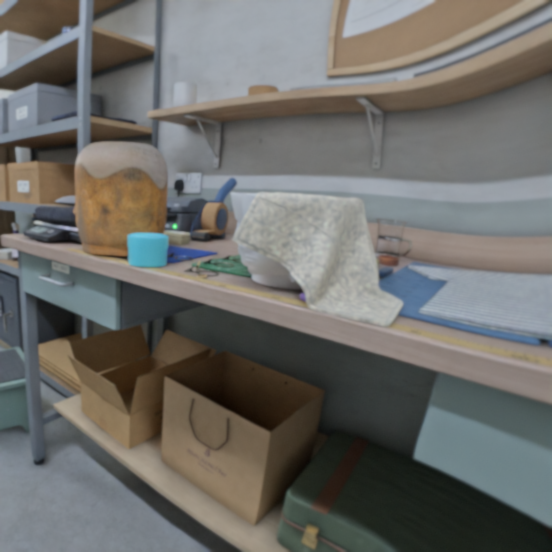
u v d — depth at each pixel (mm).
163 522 1216
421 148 1012
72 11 1841
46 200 1850
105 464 1485
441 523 772
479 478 434
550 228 886
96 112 1937
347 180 1190
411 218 1070
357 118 1128
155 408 1300
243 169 1454
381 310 518
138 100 1792
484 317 484
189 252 993
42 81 2123
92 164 831
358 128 1132
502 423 410
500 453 418
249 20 1315
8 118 1994
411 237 1061
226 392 1350
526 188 895
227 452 985
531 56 765
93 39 1479
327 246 533
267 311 577
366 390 1250
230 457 979
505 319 480
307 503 821
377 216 1143
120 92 1871
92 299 970
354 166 1166
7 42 1854
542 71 854
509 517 827
